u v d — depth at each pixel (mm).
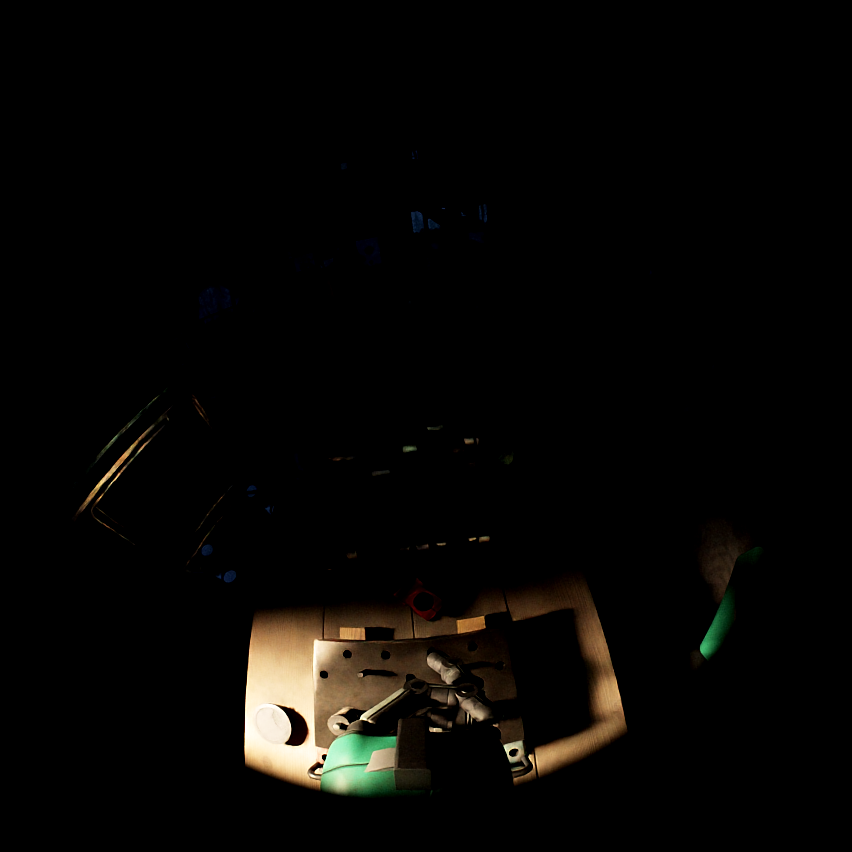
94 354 1455
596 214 2453
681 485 964
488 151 2103
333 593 341
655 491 1011
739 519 608
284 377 2507
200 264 3486
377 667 192
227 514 1332
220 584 958
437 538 343
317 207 6147
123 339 1974
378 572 368
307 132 2359
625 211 1900
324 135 2463
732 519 638
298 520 458
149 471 1716
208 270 3766
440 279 5239
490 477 484
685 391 1220
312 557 395
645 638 434
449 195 6678
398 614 309
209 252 3626
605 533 949
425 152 4868
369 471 406
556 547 347
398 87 1531
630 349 2218
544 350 2339
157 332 2560
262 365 2748
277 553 401
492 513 424
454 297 1309
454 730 65
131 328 2097
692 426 1249
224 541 1177
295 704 185
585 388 1812
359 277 3881
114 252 1495
